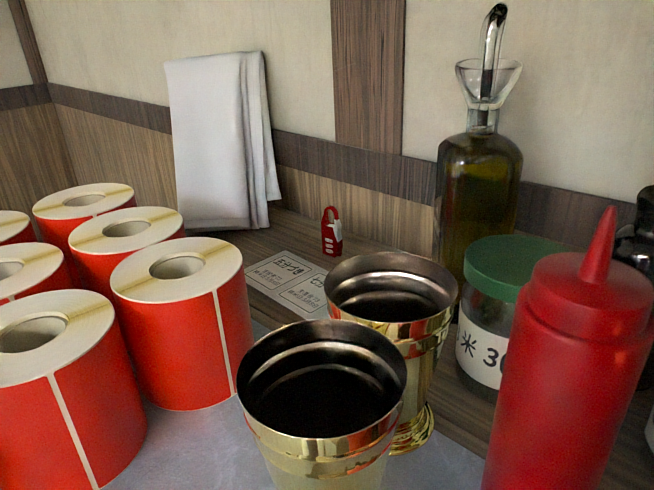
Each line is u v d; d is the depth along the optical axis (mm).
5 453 289
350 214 650
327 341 285
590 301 189
